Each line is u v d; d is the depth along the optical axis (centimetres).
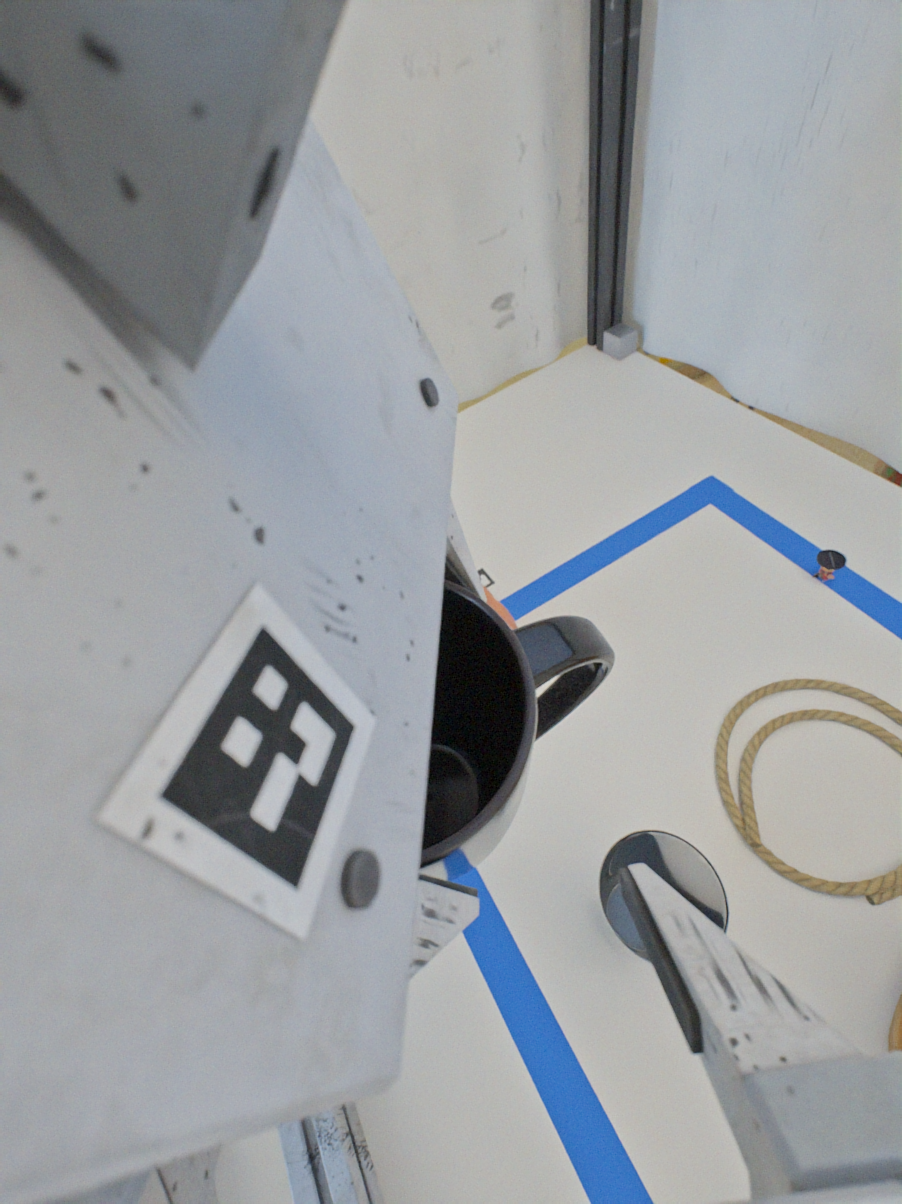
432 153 59.3
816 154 48.9
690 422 70.5
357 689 6.6
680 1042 35.4
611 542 61.5
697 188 61.8
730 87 53.5
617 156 65.4
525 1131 34.6
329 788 5.7
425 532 9.4
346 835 5.8
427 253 66.9
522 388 83.6
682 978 8.6
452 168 61.3
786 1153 5.8
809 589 52.6
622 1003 37.2
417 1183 34.2
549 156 65.6
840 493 58.5
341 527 7.0
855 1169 5.6
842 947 36.4
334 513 6.9
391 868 6.4
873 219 48.2
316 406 7.0
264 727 5.0
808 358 60.3
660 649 52.4
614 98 59.9
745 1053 7.0
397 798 6.9
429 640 8.7
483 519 68.4
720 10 50.4
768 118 52.6
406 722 7.5
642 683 50.7
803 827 41.0
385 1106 36.8
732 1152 32.1
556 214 71.5
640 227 72.9
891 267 49.3
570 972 38.9
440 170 60.7
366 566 7.3
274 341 6.5
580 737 49.0
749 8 48.8
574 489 68.0
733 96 53.8
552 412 78.3
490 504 69.8
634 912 10.4
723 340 70.6
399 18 50.6
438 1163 34.6
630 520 62.9
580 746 48.5
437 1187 33.9
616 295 78.5
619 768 46.6
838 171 48.2
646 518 62.5
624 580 58.1
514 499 69.3
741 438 66.8
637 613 55.3
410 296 69.6
